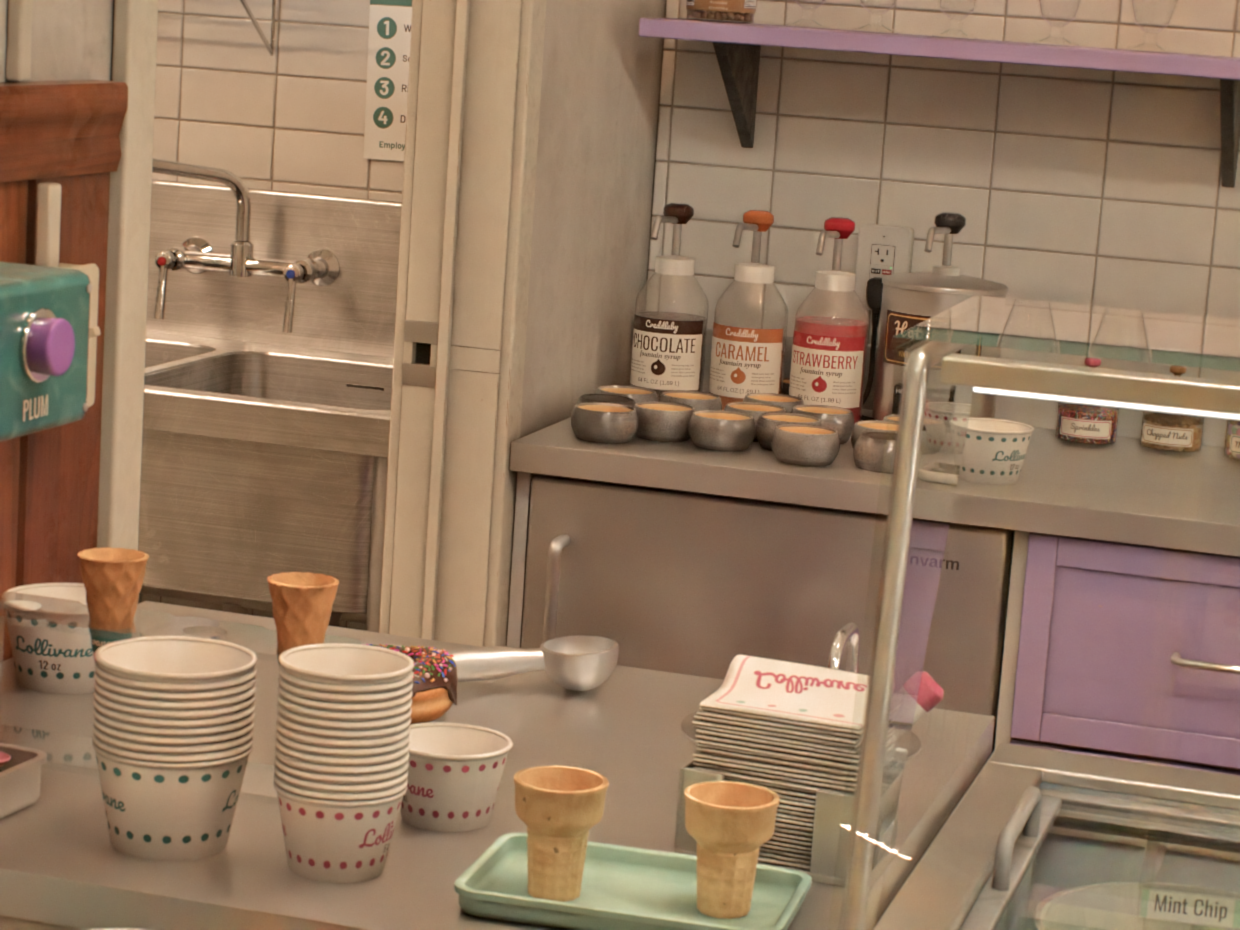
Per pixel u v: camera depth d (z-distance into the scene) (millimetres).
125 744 1781
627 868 1833
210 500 3756
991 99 3909
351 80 4175
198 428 3694
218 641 1862
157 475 3772
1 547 2273
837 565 3435
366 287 4168
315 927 1711
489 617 3537
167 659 1864
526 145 3443
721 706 1865
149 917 1743
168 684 1769
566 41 3607
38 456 2314
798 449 3464
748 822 1731
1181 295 3873
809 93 3980
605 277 3890
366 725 1757
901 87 3942
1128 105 3857
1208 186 3842
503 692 2284
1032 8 3875
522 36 3417
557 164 3628
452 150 3445
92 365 2293
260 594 3761
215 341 4218
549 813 1740
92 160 2334
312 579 1971
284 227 4191
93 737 1811
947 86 3923
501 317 3471
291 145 4215
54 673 2182
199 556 3776
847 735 1836
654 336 3828
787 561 3452
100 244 2379
